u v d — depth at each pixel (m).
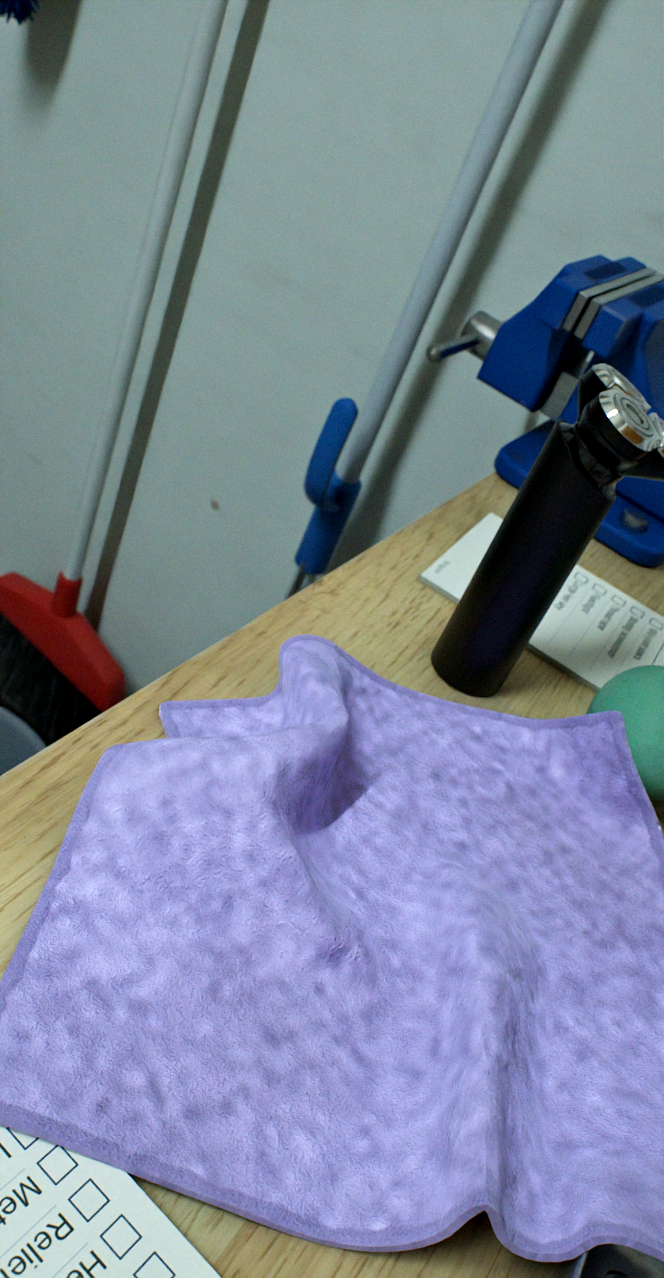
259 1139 0.307
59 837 0.367
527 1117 0.336
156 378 1.117
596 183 0.809
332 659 0.447
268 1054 0.329
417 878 0.402
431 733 0.472
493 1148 0.299
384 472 1.009
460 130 0.849
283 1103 0.319
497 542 0.472
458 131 0.850
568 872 0.434
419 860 0.411
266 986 0.346
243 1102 0.314
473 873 0.411
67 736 0.404
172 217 0.966
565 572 0.467
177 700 0.438
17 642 1.333
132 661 1.309
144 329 1.035
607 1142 0.335
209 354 1.068
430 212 0.888
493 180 0.850
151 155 1.016
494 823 0.442
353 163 0.908
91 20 0.995
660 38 0.749
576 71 0.787
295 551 1.104
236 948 0.352
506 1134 0.316
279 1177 0.301
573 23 0.776
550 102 0.805
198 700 0.438
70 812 0.377
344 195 0.924
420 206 0.891
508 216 0.854
